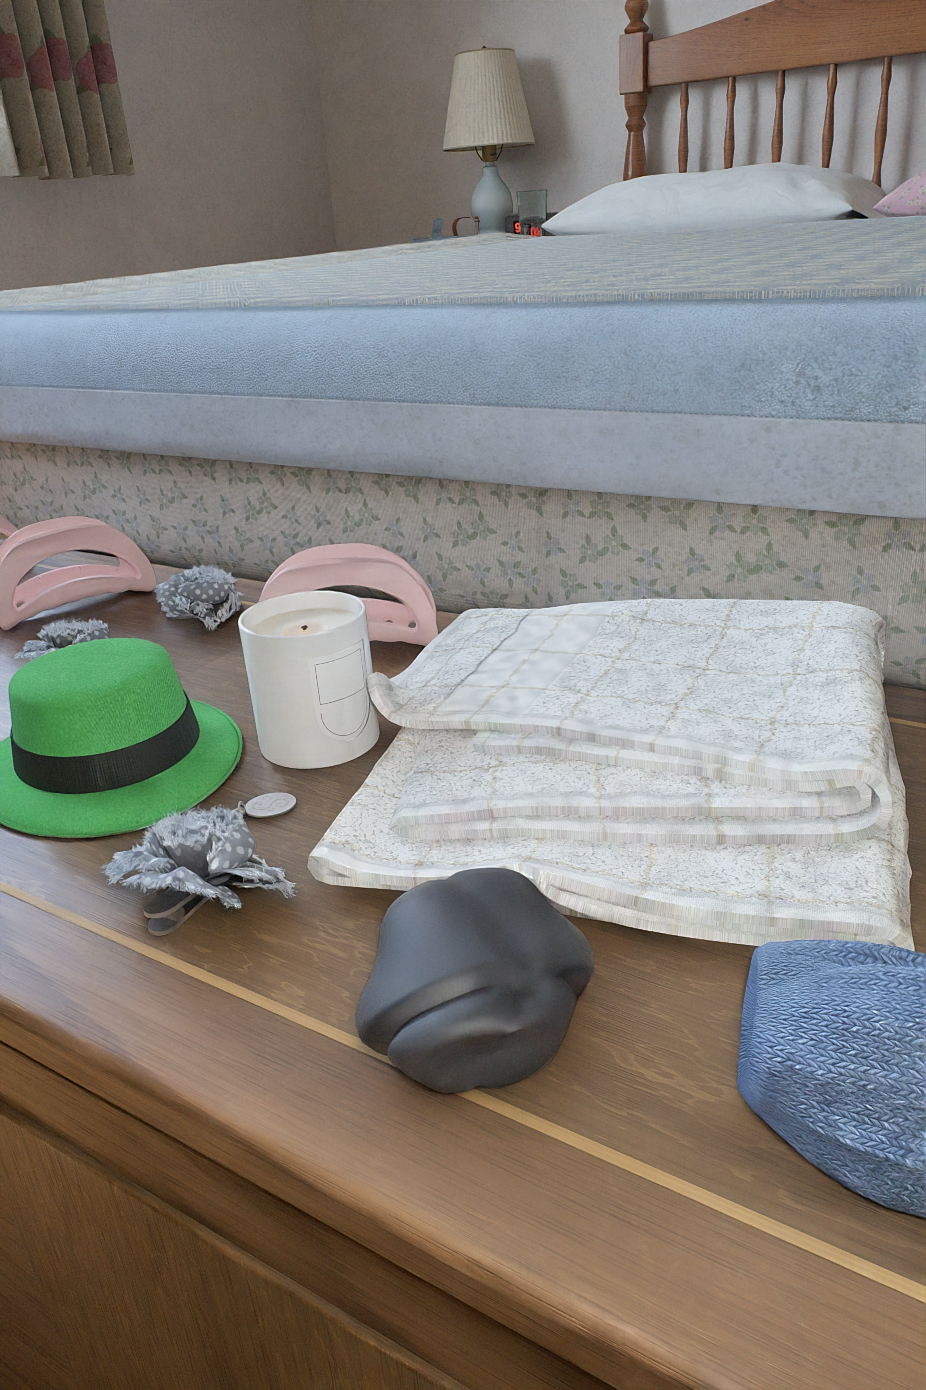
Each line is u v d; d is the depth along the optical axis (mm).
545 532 747
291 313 818
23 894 391
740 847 361
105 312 944
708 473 648
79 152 2145
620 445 672
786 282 725
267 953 350
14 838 428
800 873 345
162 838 372
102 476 987
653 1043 302
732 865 351
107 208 2350
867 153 2227
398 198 2865
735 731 404
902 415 575
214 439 867
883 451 587
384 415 763
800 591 662
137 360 883
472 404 719
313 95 2844
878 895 332
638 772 396
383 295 818
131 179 2391
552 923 313
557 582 759
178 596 625
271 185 2770
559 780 394
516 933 304
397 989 289
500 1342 279
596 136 2514
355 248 3003
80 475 1004
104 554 1078
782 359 603
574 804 378
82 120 2170
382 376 752
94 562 780
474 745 425
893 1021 238
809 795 374
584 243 1662
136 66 2349
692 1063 294
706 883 343
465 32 2583
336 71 2811
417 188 2823
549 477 709
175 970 346
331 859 370
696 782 387
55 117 2075
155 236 2477
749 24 2193
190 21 2453
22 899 388
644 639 492
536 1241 247
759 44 2198
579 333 674
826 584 651
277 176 2783
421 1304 294
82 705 431
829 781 368
